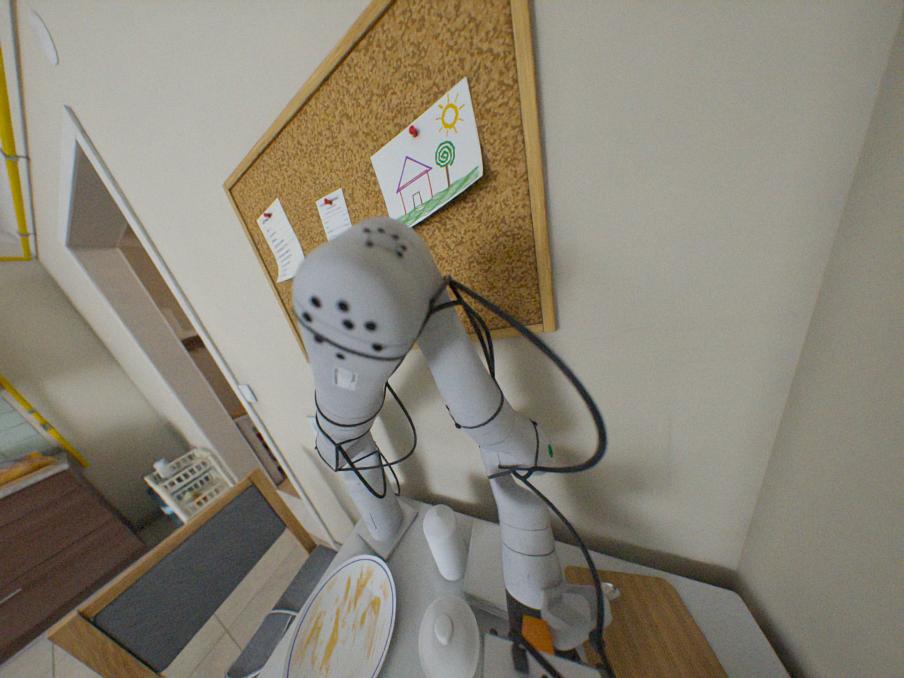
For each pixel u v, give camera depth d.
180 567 0.562
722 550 0.347
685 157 0.213
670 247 0.241
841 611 0.221
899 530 0.178
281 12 0.310
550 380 0.356
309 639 0.395
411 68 0.265
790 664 0.279
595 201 0.252
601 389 0.329
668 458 0.327
